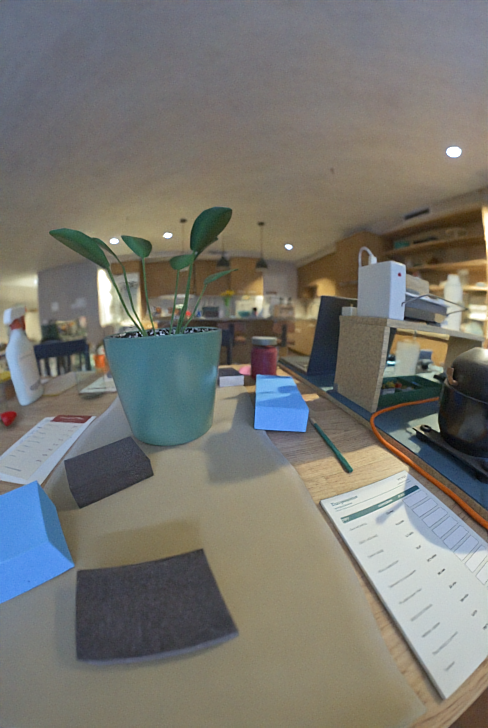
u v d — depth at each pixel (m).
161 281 4.616
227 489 0.223
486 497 0.126
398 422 0.326
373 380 0.363
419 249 1.932
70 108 0.420
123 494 0.203
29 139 0.483
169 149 1.135
